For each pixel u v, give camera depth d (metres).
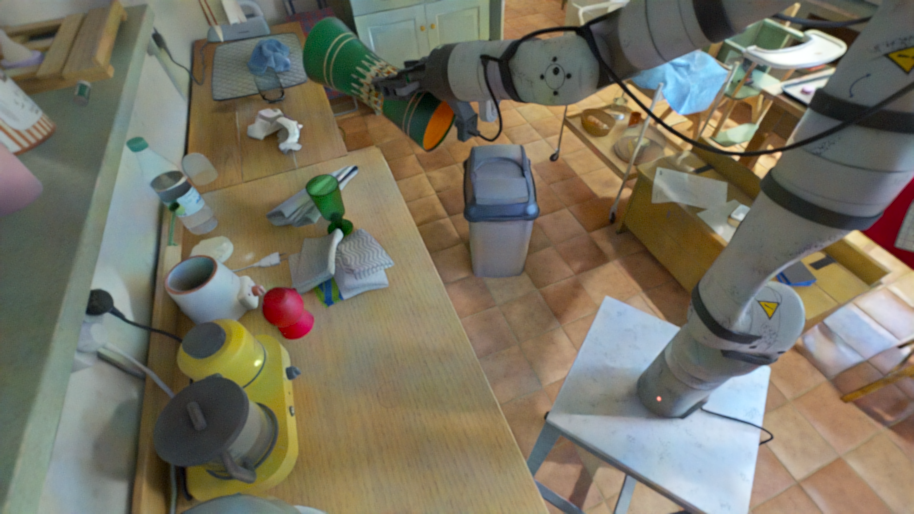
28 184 0.386
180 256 0.945
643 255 2.048
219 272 0.760
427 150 0.661
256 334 0.810
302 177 1.124
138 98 1.087
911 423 1.498
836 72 0.321
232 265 0.927
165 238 0.914
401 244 0.952
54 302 0.314
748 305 0.429
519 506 0.607
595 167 2.507
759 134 1.742
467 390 0.723
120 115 0.499
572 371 0.742
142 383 0.712
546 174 2.479
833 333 1.740
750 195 1.644
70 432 0.539
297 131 1.255
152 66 1.262
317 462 0.655
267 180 1.120
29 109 0.444
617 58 0.421
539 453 0.876
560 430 0.694
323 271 0.862
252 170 1.183
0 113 0.418
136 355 0.722
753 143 1.782
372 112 2.997
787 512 1.334
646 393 0.678
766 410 1.545
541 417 1.555
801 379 1.616
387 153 2.667
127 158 0.925
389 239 0.964
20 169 0.379
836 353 1.682
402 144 2.726
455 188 2.424
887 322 1.765
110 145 0.454
